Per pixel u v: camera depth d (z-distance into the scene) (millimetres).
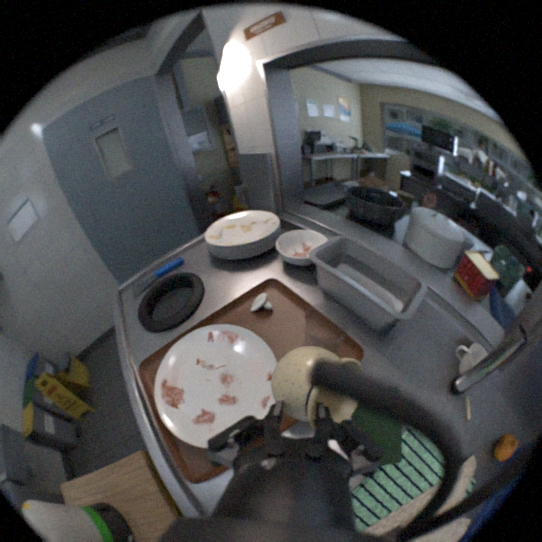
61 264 1016
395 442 227
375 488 190
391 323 324
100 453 949
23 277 756
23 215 527
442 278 362
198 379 374
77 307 1308
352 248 454
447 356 298
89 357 1596
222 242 595
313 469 71
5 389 513
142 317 503
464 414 205
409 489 163
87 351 1591
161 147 994
